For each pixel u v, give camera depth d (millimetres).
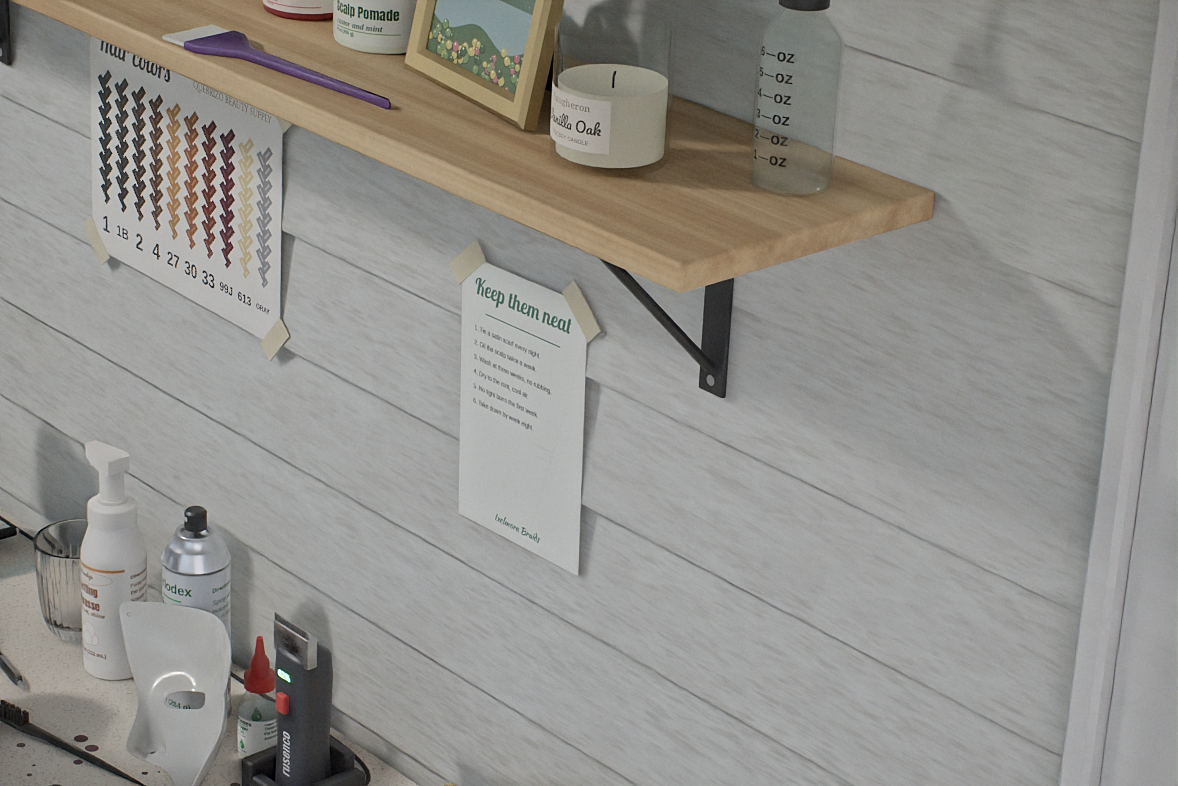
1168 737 1702
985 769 1858
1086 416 1718
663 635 2070
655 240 1657
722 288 1923
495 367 2139
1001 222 1732
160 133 2411
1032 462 1767
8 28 2554
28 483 2736
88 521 2436
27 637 2540
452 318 2180
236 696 2461
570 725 2177
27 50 2553
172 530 2563
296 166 2282
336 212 2252
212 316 2434
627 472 2058
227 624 2390
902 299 1813
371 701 2378
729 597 2013
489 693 2245
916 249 1799
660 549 2059
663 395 2004
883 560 1885
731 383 1952
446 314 2185
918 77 1764
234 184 2344
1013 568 1790
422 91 1898
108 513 2419
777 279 1892
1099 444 1713
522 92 1822
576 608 2137
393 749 2382
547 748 2217
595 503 2089
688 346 1922
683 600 2049
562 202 1710
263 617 2477
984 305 1764
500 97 1843
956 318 1782
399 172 2187
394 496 2282
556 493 2119
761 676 2000
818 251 1703
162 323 2492
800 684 1973
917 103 1768
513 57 1841
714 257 1641
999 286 1753
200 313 2447
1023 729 1816
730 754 2050
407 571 2300
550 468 2118
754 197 1734
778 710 1992
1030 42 1683
